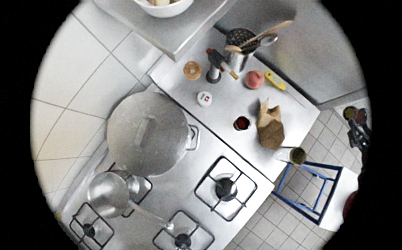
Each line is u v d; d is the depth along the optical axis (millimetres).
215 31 716
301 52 511
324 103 626
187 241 605
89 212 648
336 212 710
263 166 639
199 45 709
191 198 651
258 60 695
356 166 1480
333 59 433
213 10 222
